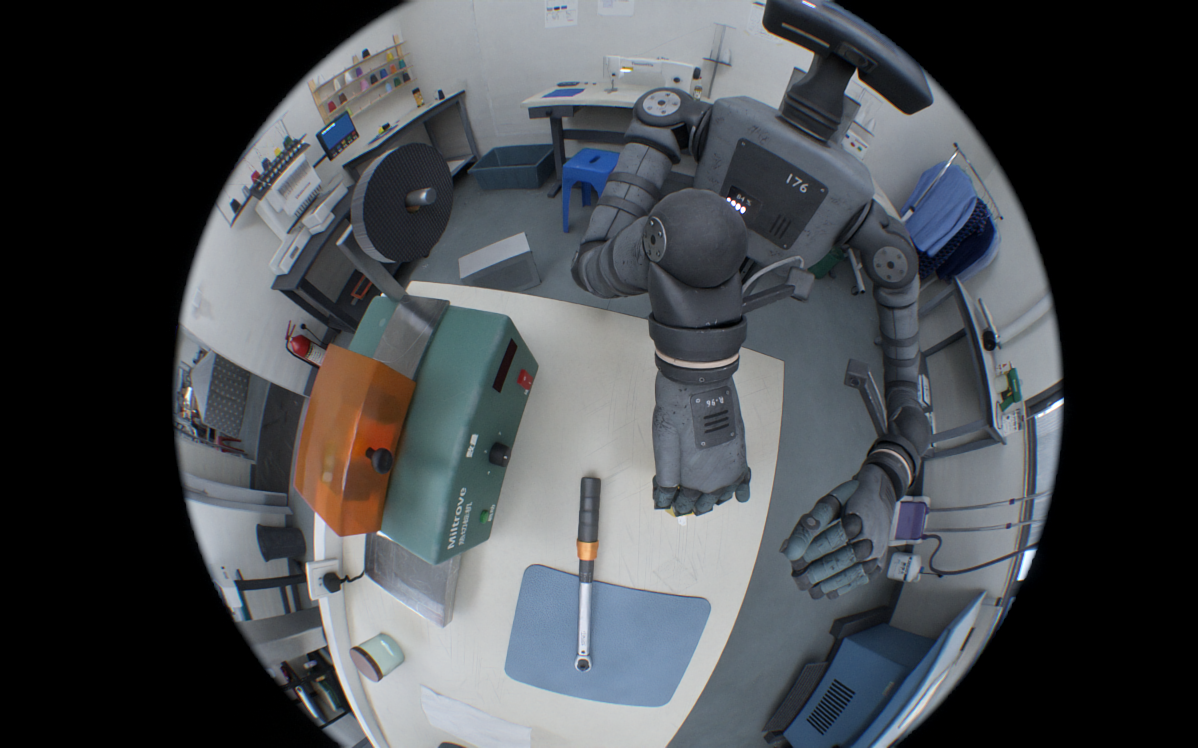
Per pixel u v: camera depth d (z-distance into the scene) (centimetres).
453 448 21.6
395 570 27.6
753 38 39.4
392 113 74.6
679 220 11.9
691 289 14.7
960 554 44.8
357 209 11.8
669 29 49.6
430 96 87.5
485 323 24.9
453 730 17.7
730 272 13.7
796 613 91.6
